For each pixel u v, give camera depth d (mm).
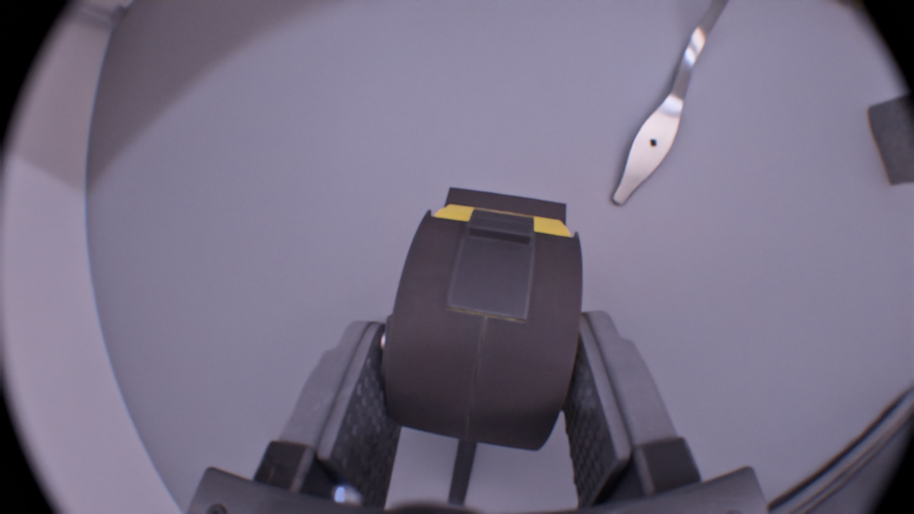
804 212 124
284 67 154
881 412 113
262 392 178
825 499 92
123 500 155
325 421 60
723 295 137
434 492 169
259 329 172
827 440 129
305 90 154
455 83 144
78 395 155
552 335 73
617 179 139
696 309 140
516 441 83
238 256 169
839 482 108
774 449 138
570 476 157
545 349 73
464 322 75
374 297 160
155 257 182
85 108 178
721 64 123
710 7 101
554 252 83
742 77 122
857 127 104
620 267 143
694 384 144
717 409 143
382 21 145
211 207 169
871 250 112
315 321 166
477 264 79
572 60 136
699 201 135
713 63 124
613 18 129
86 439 144
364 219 157
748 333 137
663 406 55
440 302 77
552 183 144
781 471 138
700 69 126
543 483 160
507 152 145
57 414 117
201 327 180
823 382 129
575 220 144
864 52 86
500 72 141
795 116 118
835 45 96
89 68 165
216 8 157
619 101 135
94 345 196
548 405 74
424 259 81
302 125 156
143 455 216
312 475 50
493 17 138
